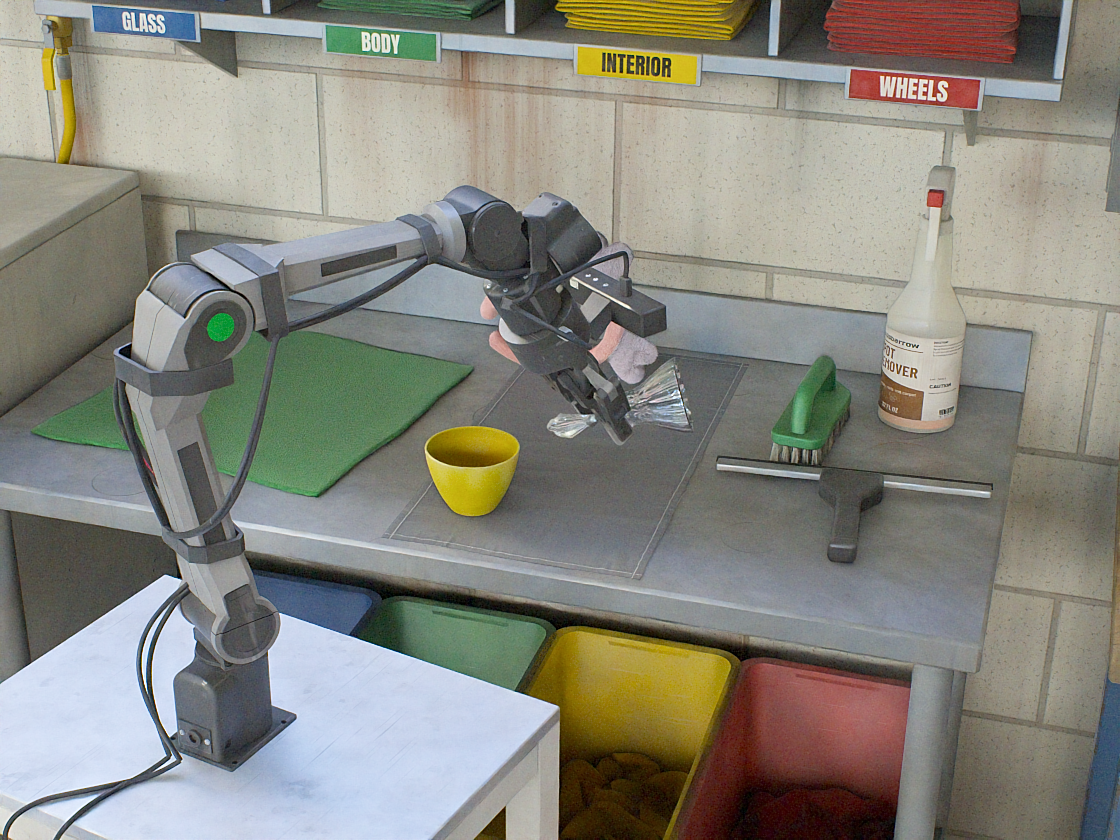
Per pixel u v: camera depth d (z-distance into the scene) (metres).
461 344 2.321
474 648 2.529
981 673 2.404
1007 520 2.300
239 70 2.358
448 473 1.855
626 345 2.179
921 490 1.945
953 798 2.500
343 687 1.674
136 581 2.534
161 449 1.442
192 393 1.412
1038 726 2.412
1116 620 1.767
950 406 2.087
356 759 1.574
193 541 1.489
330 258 1.467
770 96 2.161
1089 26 2.018
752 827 2.380
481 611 2.512
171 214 2.482
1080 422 2.216
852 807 2.384
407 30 1.938
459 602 2.612
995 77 1.779
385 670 1.701
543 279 1.605
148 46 2.383
